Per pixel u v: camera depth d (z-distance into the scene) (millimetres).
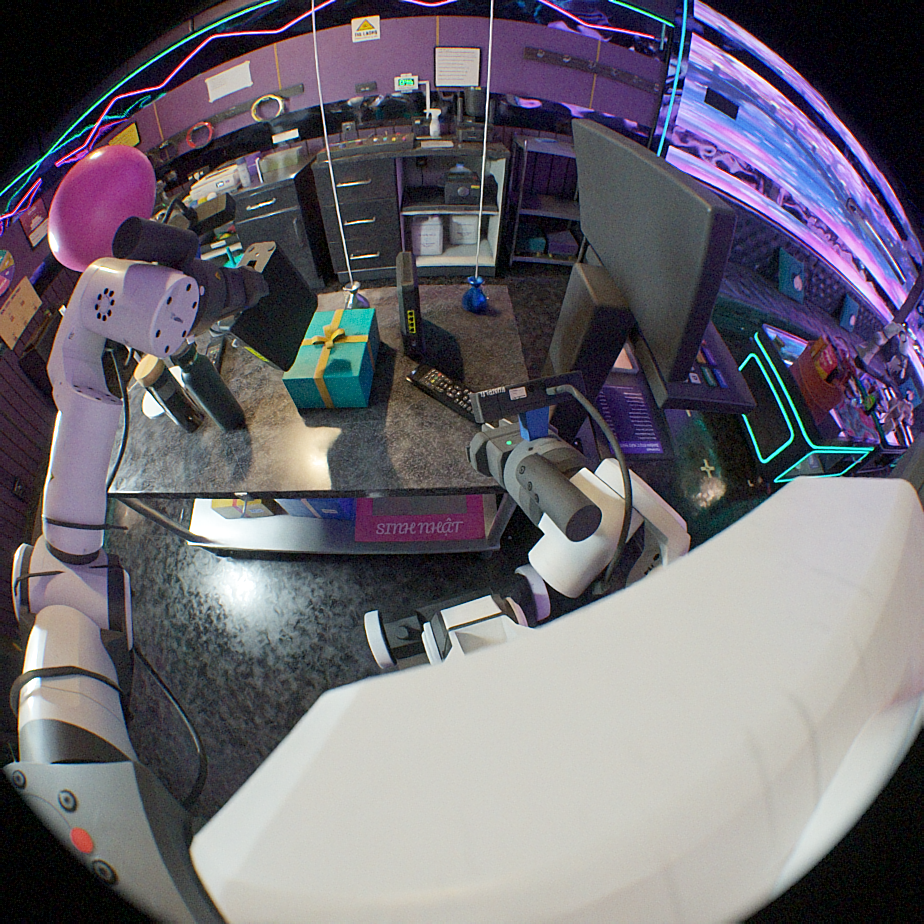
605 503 287
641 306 499
